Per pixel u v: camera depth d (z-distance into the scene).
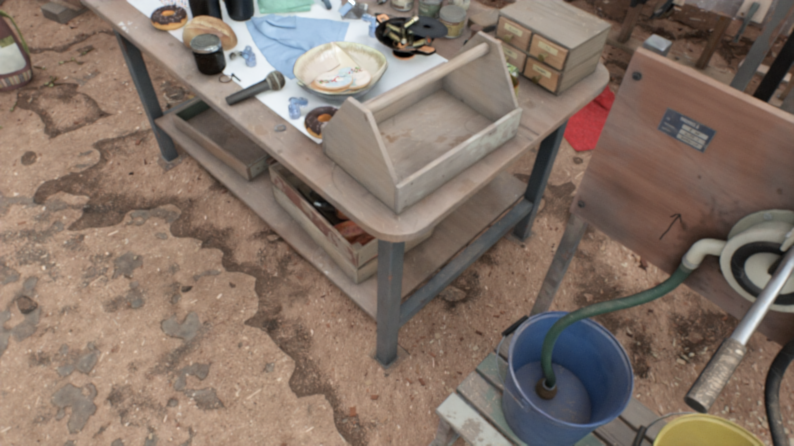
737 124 0.844
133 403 1.648
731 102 0.833
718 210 0.944
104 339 1.780
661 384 1.742
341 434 1.613
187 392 1.676
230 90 1.431
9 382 1.674
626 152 1.013
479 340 1.821
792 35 1.637
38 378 1.686
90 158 2.320
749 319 0.734
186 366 1.731
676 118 0.908
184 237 2.065
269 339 1.804
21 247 2.005
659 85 0.899
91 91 2.615
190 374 1.714
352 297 1.643
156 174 2.264
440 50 1.595
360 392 1.684
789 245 0.802
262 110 1.383
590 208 1.149
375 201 1.195
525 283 1.970
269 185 1.931
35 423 1.598
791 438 1.642
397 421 1.635
